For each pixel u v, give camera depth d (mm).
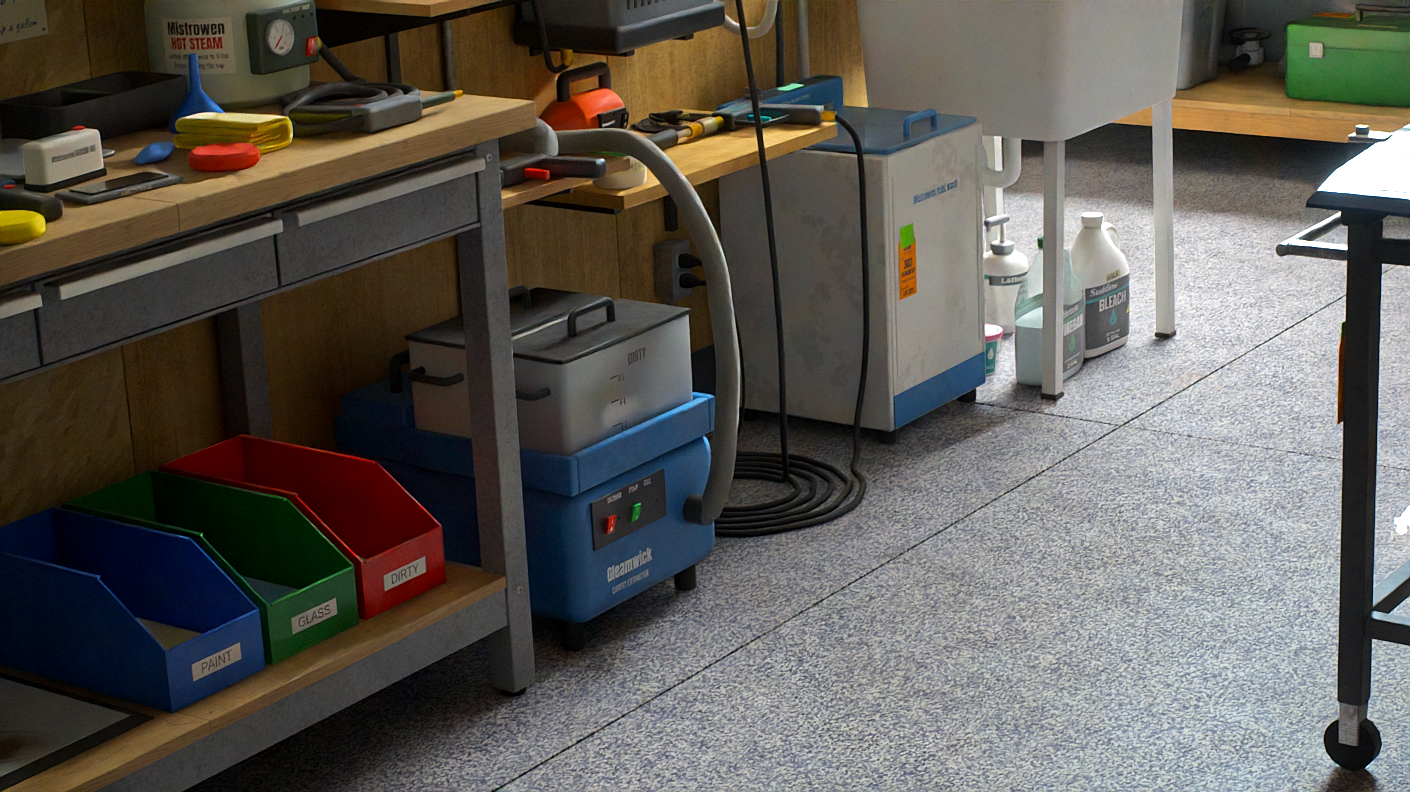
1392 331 5823
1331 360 5640
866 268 5109
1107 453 5130
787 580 4569
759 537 4776
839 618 4395
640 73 5148
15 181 3520
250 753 3683
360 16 4285
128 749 3529
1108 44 5391
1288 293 6152
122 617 3643
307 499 4188
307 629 3830
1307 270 6337
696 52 5285
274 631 3775
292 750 3996
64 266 3244
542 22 4712
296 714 3747
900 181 5116
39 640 3761
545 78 4920
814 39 5613
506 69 4829
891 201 5099
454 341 4291
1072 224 6868
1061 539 4698
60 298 3263
